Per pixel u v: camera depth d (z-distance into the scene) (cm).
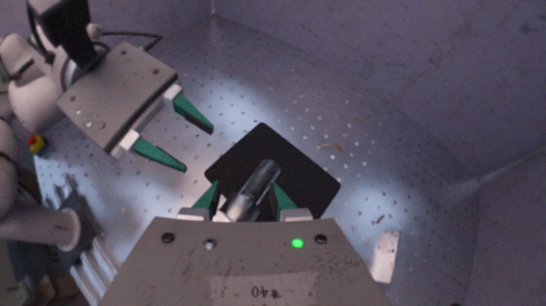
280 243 7.5
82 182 39.6
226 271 5.8
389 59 55.8
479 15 23.1
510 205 29.5
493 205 37.8
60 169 39.8
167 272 5.2
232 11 84.5
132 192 41.1
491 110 35.2
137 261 5.3
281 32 78.3
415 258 37.1
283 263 6.3
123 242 34.3
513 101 26.6
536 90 18.3
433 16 34.5
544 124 19.0
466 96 41.1
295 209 10.9
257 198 14.7
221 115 57.2
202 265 5.9
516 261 18.0
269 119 56.4
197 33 80.5
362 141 55.6
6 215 12.4
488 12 20.5
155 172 44.7
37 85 12.0
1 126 12.7
